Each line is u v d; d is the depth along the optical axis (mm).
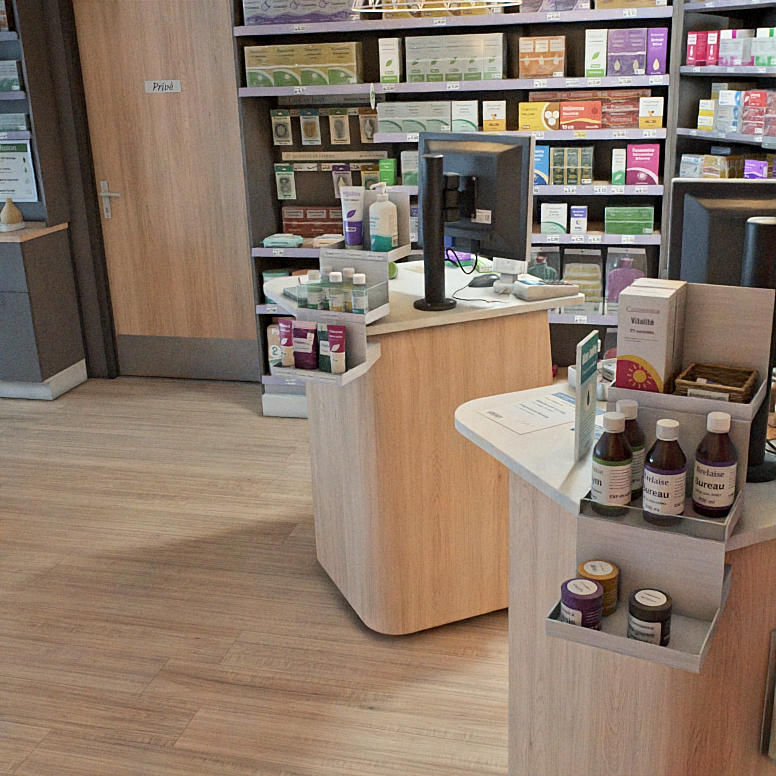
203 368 5509
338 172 4733
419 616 2989
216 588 3359
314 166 4784
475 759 2505
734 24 4205
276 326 4835
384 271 2634
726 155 3884
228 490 4115
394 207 2662
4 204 5399
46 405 5224
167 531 3778
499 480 2960
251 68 4431
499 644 2983
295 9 4299
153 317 5488
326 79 4363
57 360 5316
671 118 4053
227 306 5349
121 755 2569
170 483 4205
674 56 3975
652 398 1507
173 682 2861
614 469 1437
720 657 1569
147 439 4702
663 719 1646
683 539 1402
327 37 4663
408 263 3371
